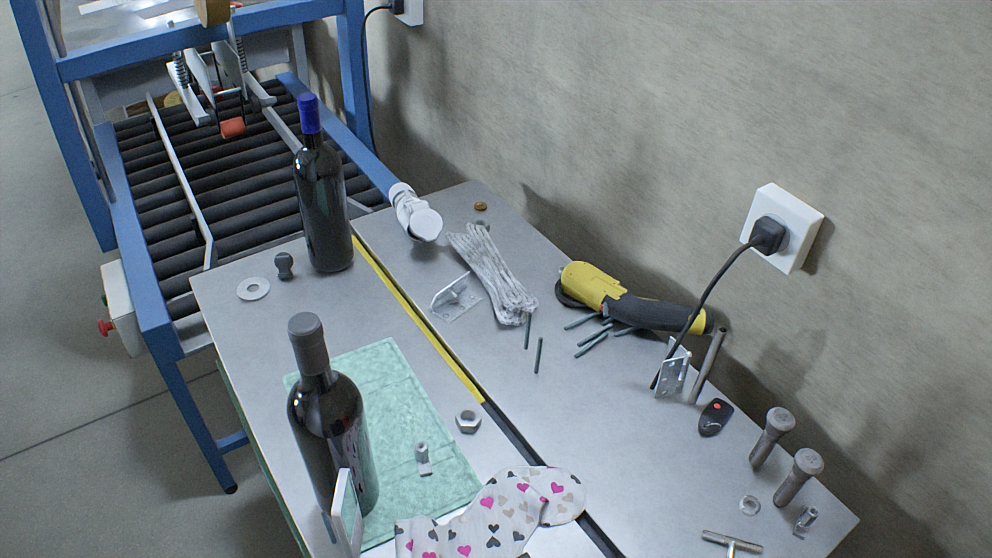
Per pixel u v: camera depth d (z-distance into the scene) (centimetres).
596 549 67.5
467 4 118.4
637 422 81.0
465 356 88.7
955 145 53.5
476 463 75.6
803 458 65.5
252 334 90.0
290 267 99.9
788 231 71.7
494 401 83.0
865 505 77.9
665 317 90.0
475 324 93.6
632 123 92.8
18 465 148.4
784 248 73.1
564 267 102.4
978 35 47.5
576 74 99.4
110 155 155.3
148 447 157.6
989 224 52.9
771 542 67.9
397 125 168.6
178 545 137.6
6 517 136.3
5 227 228.4
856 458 77.1
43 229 228.0
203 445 134.0
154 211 135.8
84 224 231.2
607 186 103.3
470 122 134.3
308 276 100.1
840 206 67.8
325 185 89.3
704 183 85.0
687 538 68.5
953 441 63.3
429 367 86.9
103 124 168.9
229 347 87.8
